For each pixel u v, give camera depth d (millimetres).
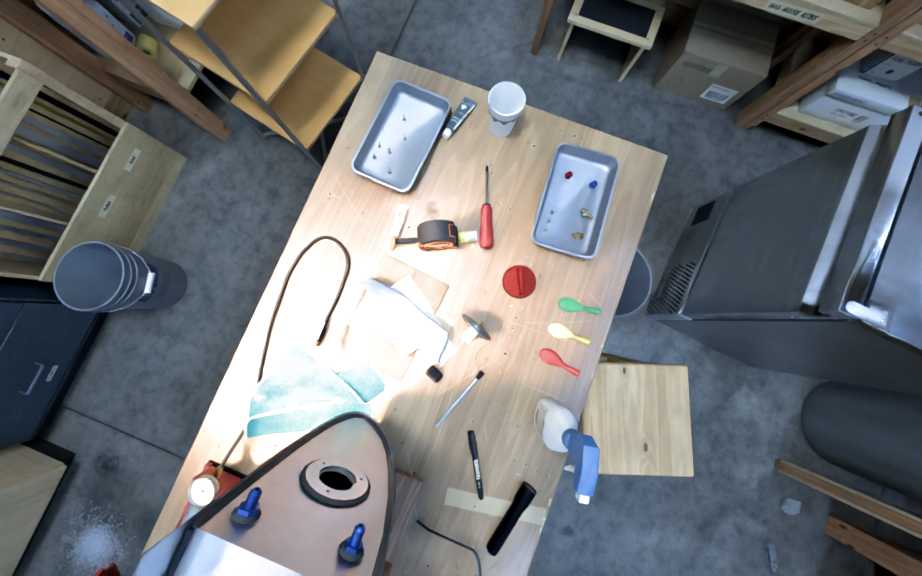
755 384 1483
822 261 848
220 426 645
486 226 662
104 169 1309
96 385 1492
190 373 1497
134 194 1451
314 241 682
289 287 678
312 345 663
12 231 1236
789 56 1555
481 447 638
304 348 661
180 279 1508
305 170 1614
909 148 796
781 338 1043
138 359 1506
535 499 626
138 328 1523
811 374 1214
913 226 772
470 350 661
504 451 637
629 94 1658
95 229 1358
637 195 699
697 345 1505
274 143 1632
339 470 407
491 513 624
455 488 629
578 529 1412
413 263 683
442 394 651
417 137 715
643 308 1526
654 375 906
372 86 732
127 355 1508
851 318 755
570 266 681
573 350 660
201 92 1667
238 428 644
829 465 1440
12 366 1209
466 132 718
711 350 1502
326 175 707
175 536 242
